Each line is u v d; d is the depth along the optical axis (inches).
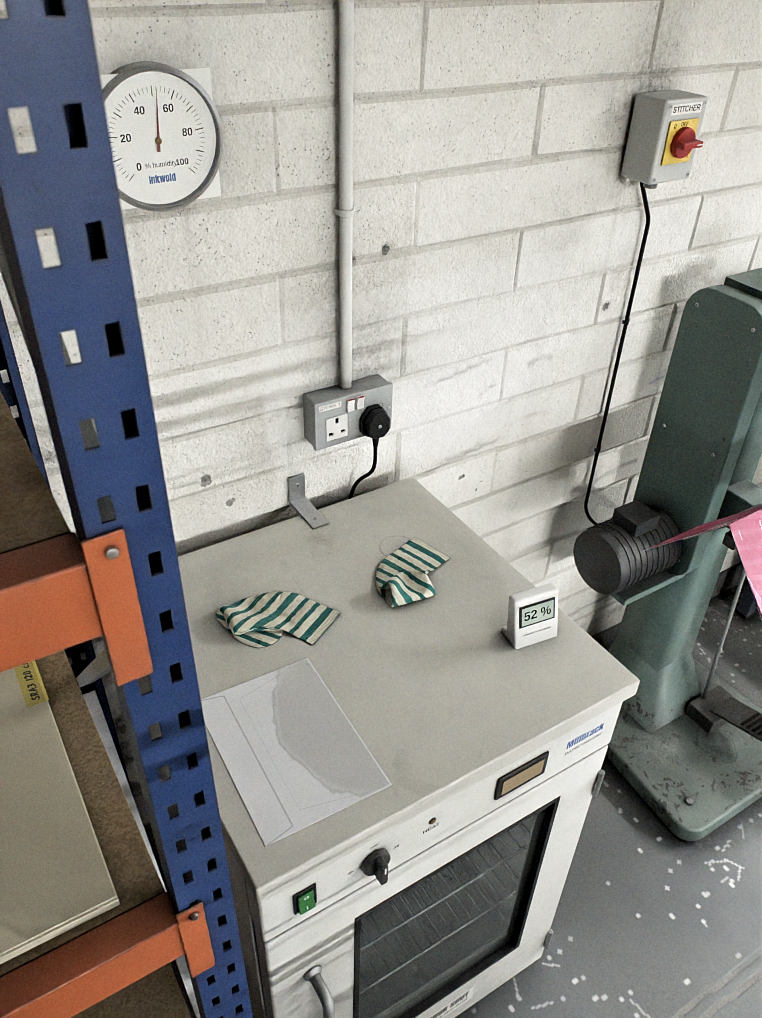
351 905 40.19
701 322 61.59
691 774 78.52
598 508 76.69
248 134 40.68
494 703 41.80
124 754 59.92
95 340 16.01
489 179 49.99
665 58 52.28
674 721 83.60
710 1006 64.06
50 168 13.97
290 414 51.41
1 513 20.13
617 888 71.63
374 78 42.61
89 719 35.95
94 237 16.41
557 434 67.29
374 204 46.64
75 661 51.08
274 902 35.89
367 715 40.96
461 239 51.40
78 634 19.66
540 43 46.81
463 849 43.88
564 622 46.66
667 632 77.63
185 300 43.59
